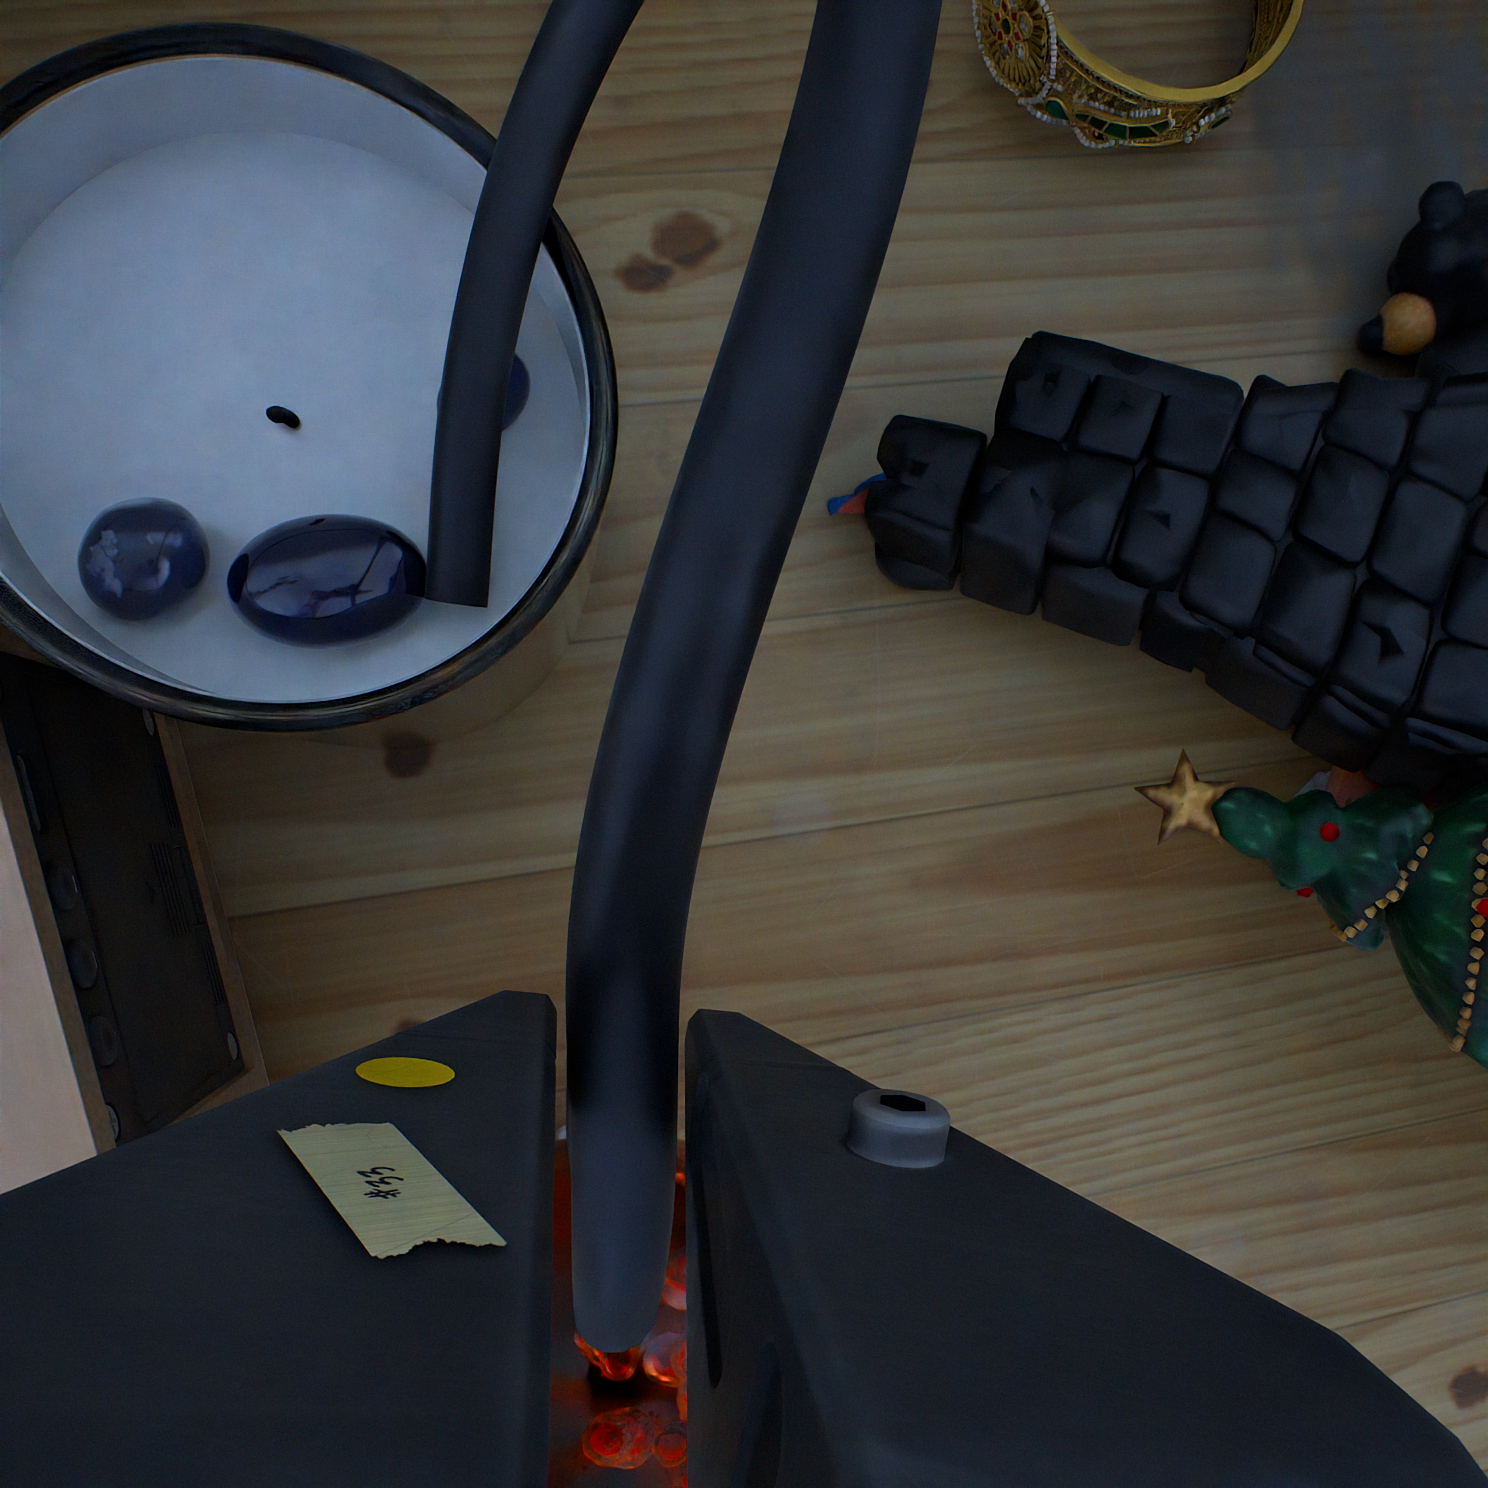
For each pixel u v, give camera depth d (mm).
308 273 166
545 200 151
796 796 261
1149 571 227
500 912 250
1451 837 219
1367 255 280
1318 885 229
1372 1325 296
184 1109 198
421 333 170
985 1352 53
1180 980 281
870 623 262
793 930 262
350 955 244
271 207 165
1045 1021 275
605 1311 107
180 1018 205
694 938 258
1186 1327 58
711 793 84
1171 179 271
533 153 146
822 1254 60
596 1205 95
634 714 80
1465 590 217
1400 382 224
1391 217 281
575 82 142
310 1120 66
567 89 142
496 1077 77
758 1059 90
